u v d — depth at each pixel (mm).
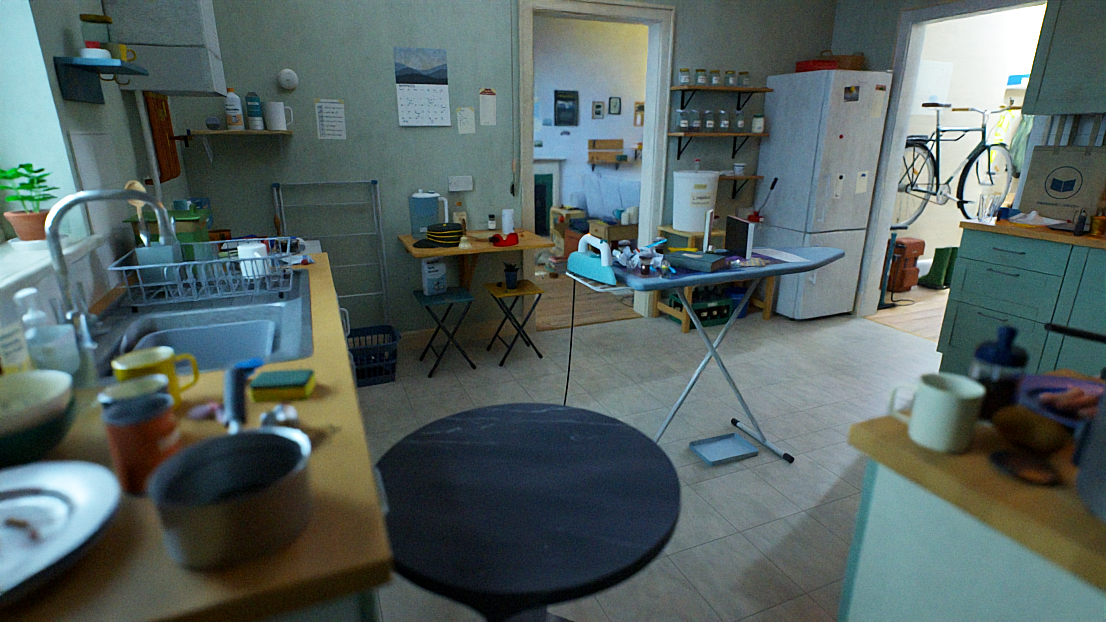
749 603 1717
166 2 2011
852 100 3777
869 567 922
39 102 1459
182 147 2922
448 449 1219
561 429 1301
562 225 6246
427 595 1743
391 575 640
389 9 3114
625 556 914
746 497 2213
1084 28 2708
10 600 573
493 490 1080
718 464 2427
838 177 3921
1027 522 699
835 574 1830
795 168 4029
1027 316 2833
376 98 3213
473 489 1083
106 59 1540
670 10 3738
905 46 3806
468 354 3617
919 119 4936
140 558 630
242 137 3013
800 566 1863
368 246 3422
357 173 3284
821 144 3803
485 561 902
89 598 576
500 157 3585
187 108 2884
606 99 7797
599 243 1951
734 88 3861
